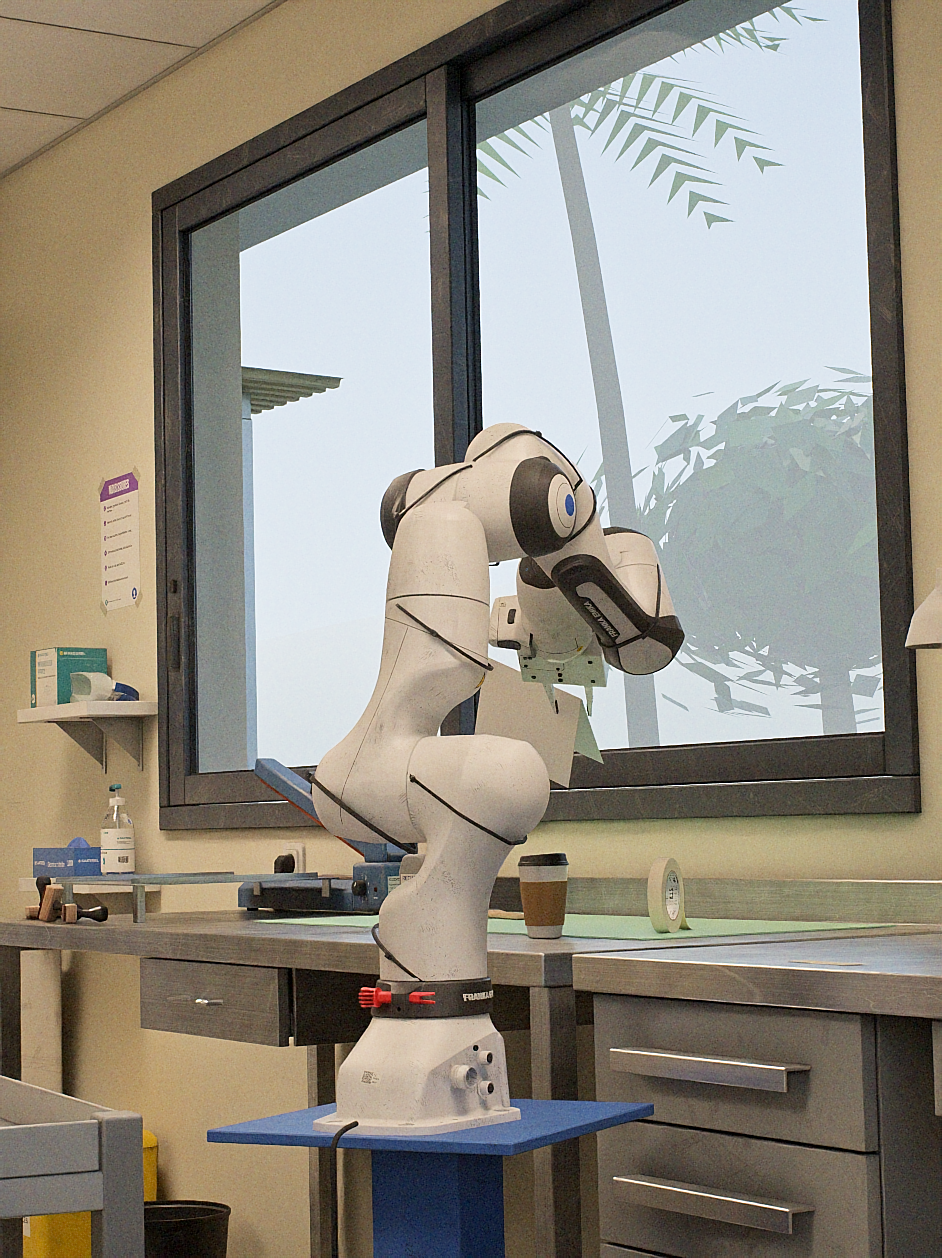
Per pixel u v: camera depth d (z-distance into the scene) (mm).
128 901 5466
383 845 4169
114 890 5345
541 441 2780
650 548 3048
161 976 3746
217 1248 4885
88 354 5814
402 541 2606
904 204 3421
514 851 4217
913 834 3377
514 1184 4193
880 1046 2427
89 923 4105
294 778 4513
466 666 2566
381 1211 2520
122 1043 5561
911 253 3407
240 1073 5065
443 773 2518
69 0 4977
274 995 3435
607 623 2936
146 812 5480
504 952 2928
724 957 2678
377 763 2552
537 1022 2900
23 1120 1609
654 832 3879
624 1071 2693
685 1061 2601
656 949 2945
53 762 5935
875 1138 2418
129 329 5619
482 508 2659
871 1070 2422
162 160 5490
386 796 2541
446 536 2589
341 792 2565
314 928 3699
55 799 5919
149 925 3960
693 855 3793
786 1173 2510
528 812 2511
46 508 6009
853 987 2400
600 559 2870
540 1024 2895
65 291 5941
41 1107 1573
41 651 5629
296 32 4963
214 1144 5158
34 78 5486
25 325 6152
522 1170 4173
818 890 3505
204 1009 3619
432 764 2528
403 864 3344
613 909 3926
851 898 3444
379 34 4677
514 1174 4194
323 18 4868
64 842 5867
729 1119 2590
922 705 3367
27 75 5463
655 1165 2698
